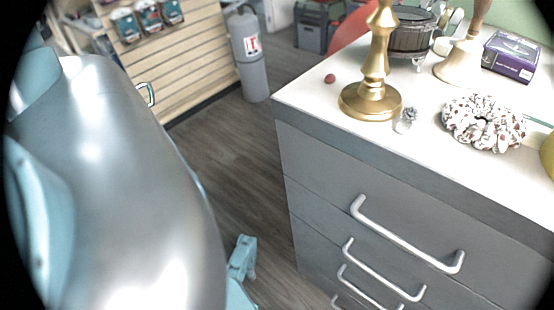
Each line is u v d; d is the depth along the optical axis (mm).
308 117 346
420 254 304
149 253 117
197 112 1922
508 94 345
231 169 1490
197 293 118
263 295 997
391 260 434
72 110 207
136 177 149
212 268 137
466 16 585
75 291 95
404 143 289
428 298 428
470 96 319
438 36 499
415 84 374
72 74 262
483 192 235
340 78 400
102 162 155
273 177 1423
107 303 96
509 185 236
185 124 1833
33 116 208
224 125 1788
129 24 1219
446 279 358
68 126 189
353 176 362
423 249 354
